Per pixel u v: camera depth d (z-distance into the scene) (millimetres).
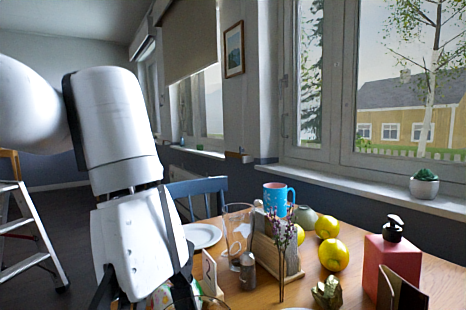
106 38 4578
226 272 641
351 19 1144
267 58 1549
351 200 1068
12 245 2429
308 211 892
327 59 1279
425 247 839
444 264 645
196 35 2167
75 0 3161
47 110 216
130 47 4520
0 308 1578
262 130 1593
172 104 3171
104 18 3719
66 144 280
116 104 256
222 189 1267
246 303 529
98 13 3547
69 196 4081
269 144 1635
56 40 4341
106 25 3982
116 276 237
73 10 3432
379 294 457
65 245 2396
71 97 253
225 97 1921
